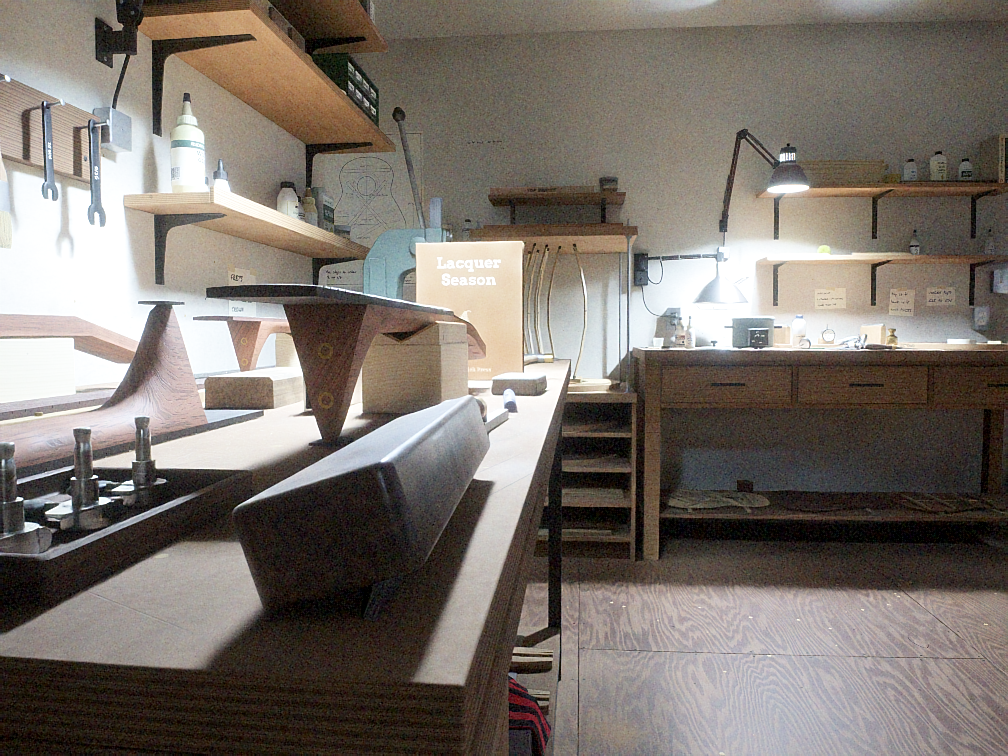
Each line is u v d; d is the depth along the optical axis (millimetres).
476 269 1115
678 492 3503
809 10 3390
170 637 176
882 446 3621
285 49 1284
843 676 2028
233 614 191
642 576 2901
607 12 3437
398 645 172
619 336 3672
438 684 153
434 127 3755
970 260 3371
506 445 480
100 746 162
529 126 3707
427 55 3738
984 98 3477
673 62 3617
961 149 3502
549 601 2055
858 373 2980
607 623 2431
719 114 3609
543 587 2783
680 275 3674
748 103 3592
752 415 3677
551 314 3750
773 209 3609
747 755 1651
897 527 3581
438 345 665
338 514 183
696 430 3710
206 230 1427
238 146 1559
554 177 3709
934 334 3565
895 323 3581
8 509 220
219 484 291
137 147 1196
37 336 753
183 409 522
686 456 3722
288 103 1592
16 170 931
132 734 161
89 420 433
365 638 176
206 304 1430
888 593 2674
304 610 194
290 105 1606
